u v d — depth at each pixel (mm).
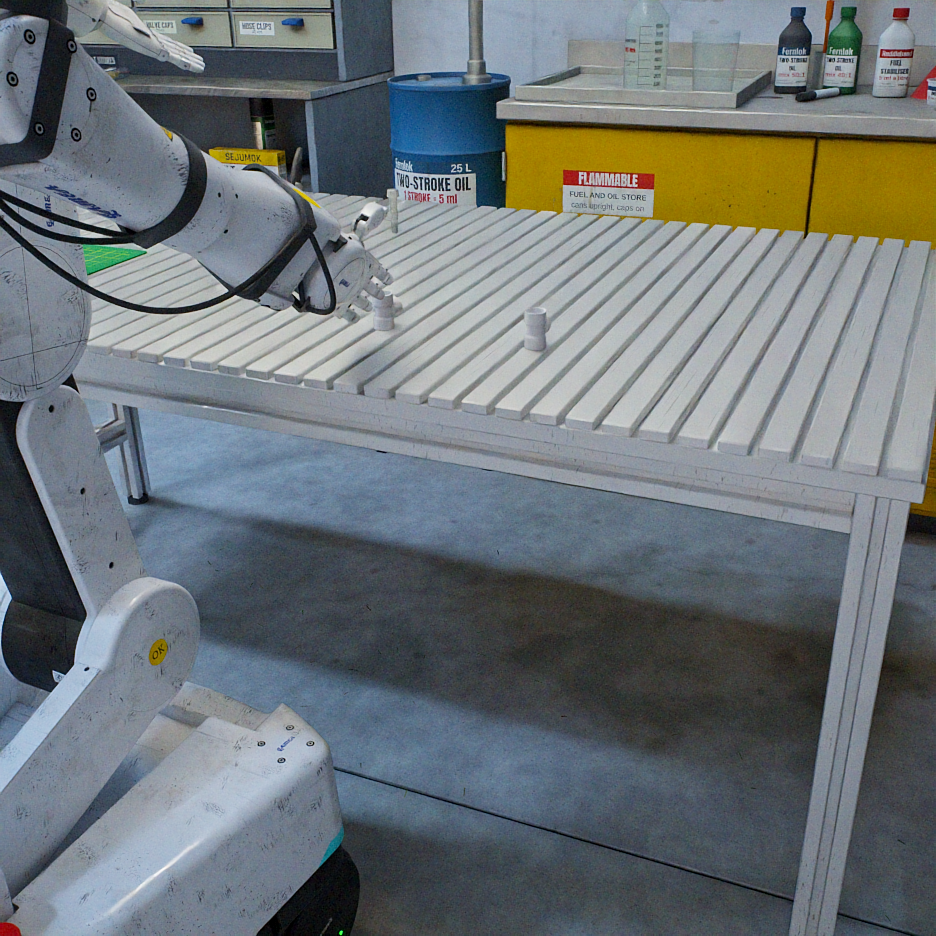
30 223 735
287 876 1216
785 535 2423
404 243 1749
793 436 1050
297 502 2605
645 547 2385
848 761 1146
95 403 3193
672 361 1241
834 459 1009
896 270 1594
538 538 2429
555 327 1356
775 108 2142
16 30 659
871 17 2418
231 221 862
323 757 1242
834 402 1124
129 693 1176
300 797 1216
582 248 1720
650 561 2332
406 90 2438
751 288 1492
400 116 2484
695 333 1327
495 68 2793
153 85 2681
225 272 911
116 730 1167
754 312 1430
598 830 1631
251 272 916
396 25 2848
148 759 1345
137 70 2895
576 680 1962
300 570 2322
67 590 1135
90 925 1024
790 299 1448
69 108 698
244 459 2828
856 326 1340
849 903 1500
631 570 2300
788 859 1574
